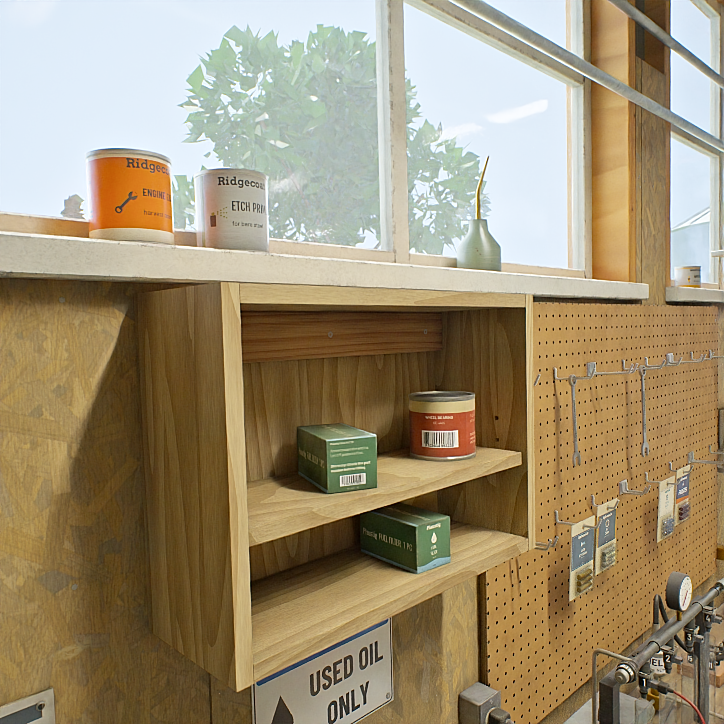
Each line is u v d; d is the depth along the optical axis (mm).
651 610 1585
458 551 848
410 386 959
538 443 1191
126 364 659
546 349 1204
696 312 1762
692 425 1759
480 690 1075
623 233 1510
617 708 1076
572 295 1254
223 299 542
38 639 604
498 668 1113
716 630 1864
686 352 1715
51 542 611
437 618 1027
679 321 1675
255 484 741
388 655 944
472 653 1096
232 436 551
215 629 581
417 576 765
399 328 913
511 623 1139
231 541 553
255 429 765
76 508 626
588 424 1329
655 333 1565
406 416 955
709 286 2171
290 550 806
